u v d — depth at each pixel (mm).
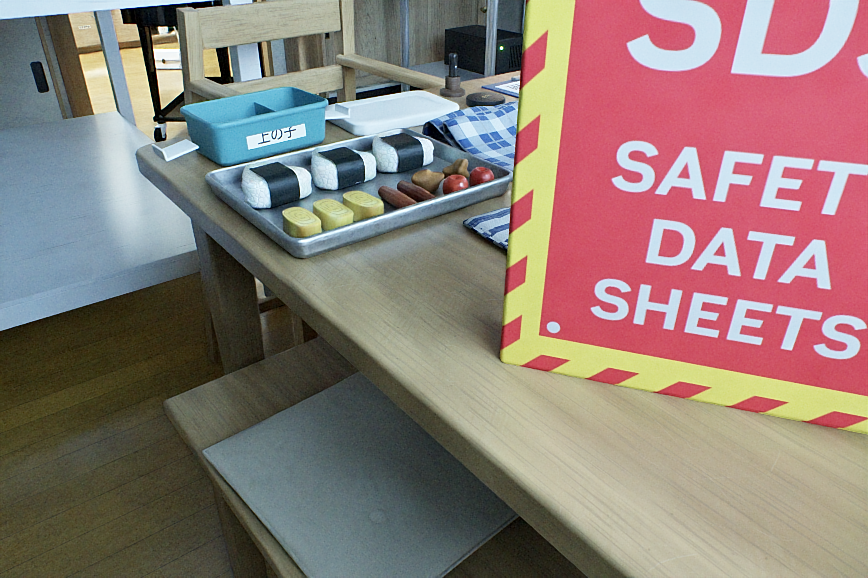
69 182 1988
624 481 376
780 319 388
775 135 341
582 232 401
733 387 419
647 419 419
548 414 423
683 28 330
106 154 2197
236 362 982
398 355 477
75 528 1204
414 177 713
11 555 1156
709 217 372
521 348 457
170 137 3089
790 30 317
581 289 420
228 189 728
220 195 697
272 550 668
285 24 1305
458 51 3245
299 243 579
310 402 822
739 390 419
